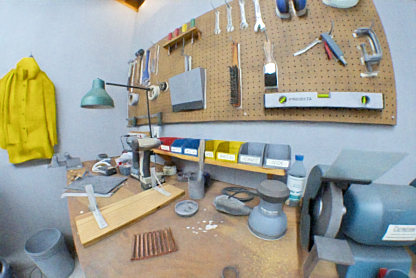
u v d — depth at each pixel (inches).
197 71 23.49
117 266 6.93
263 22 17.22
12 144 15.53
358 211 5.21
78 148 34.24
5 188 13.35
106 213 12.53
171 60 30.36
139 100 40.75
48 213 23.68
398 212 3.22
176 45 28.53
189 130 30.10
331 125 14.88
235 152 23.31
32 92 18.70
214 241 10.95
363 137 12.23
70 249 26.98
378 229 3.76
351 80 11.77
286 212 14.61
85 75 33.44
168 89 31.68
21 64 13.82
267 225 10.91
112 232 10.21
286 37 15.79
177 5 29.14
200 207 17.02
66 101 29.54
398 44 6.44
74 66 29.53
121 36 41.29
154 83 35.09
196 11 25.66
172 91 28.53
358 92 10.67
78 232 9.05
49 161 25.93
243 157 17.36
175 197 18.66
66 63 27.04
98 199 16.11
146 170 21.48
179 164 33.21
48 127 24.21
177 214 15.23
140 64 39.62
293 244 9.40
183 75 25.56
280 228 10.57
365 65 10.15
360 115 11.70
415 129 6.94
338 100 12.34
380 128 10.57
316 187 7.76
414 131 7.08
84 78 33.36
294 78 16.34
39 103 20.84
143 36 40.15
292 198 15.52
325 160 15.71
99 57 36.20
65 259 19.31
